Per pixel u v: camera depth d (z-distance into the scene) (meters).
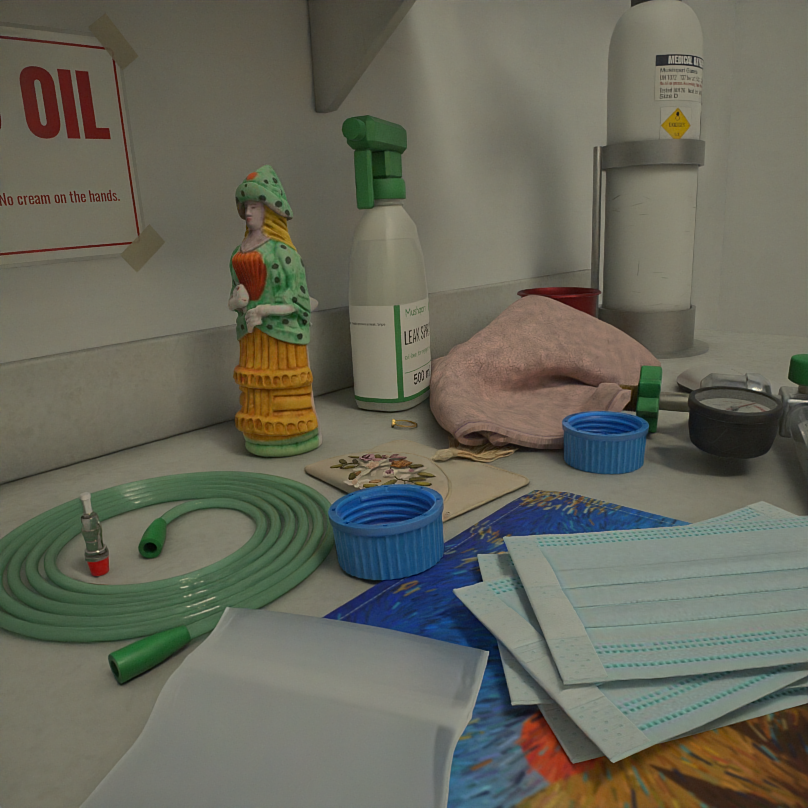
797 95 1.286
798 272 1.364
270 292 0.430
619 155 0.697
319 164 0.596
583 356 0.511
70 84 0.428
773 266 1.396
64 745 0.199
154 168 0.483
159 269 0.499
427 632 0.247
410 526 0.279
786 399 0.415
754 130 1.357
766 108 1.331
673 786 0.172
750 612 0.219
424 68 0.676
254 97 0.535
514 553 0.269
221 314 0.546
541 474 0.404
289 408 0.445
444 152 0.719
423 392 0.574
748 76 1.339
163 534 0.327
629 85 0.677
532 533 0.322
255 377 0.441
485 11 0.733
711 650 0.203
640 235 0.708
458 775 0.180
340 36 0.538
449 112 0.715
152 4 0.461
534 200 0.865
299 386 0.444
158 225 0.493
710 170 1.335
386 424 0.521
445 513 0.344
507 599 0.246
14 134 0.409
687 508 0.346
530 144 0.839
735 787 0.170
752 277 1.431
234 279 0.443
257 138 0.544
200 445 0.490
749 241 1.418
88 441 0.463
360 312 0.535
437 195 0.722
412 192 0.692
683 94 0.663
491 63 0.756
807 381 0.410
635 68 0.668
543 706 0.202
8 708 0.215
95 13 0.433
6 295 0.422
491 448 0.448
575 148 0.923
